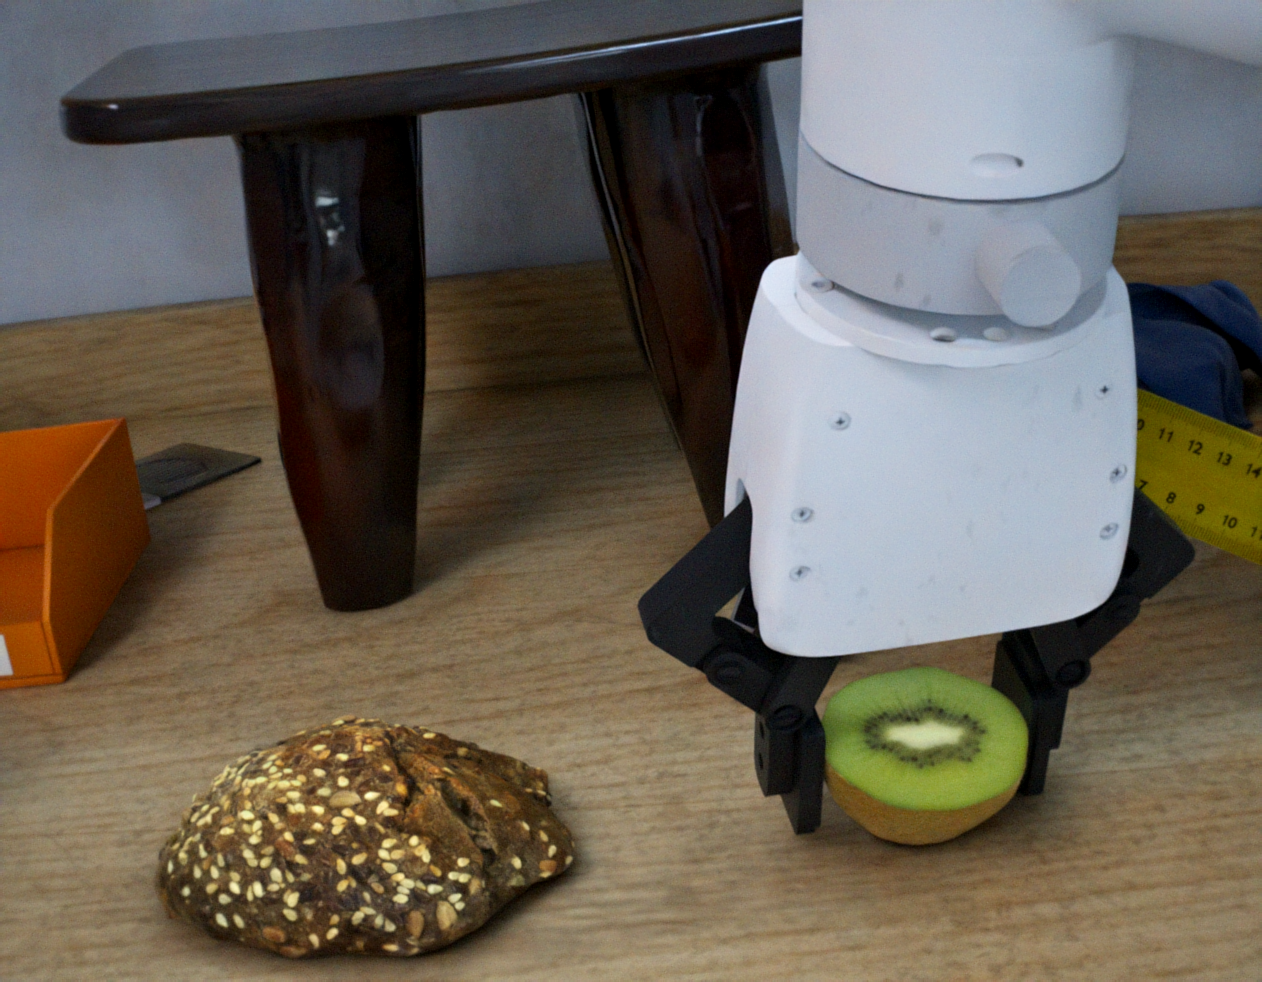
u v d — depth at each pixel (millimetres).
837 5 389
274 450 950
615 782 588
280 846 508
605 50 650
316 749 537
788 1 685
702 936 503
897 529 461
